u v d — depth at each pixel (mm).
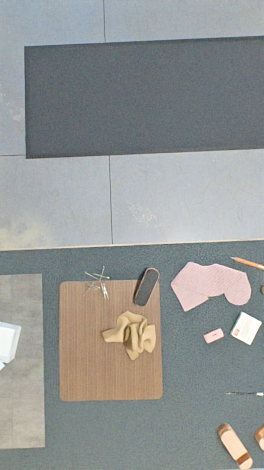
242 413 725
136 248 757
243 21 1643
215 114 1601
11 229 1568
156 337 736
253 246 755
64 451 722
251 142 1588
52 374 735
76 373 731
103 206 1574
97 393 727
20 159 1595
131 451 721
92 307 742
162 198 1574
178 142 1591
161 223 1565
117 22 1648
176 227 1563
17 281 750
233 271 736
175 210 1569
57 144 1595
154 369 730
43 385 731
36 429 723
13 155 1597
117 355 734
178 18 1647
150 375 729
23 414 726
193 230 1561
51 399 731
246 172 1581
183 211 1568
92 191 1580
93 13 1653
